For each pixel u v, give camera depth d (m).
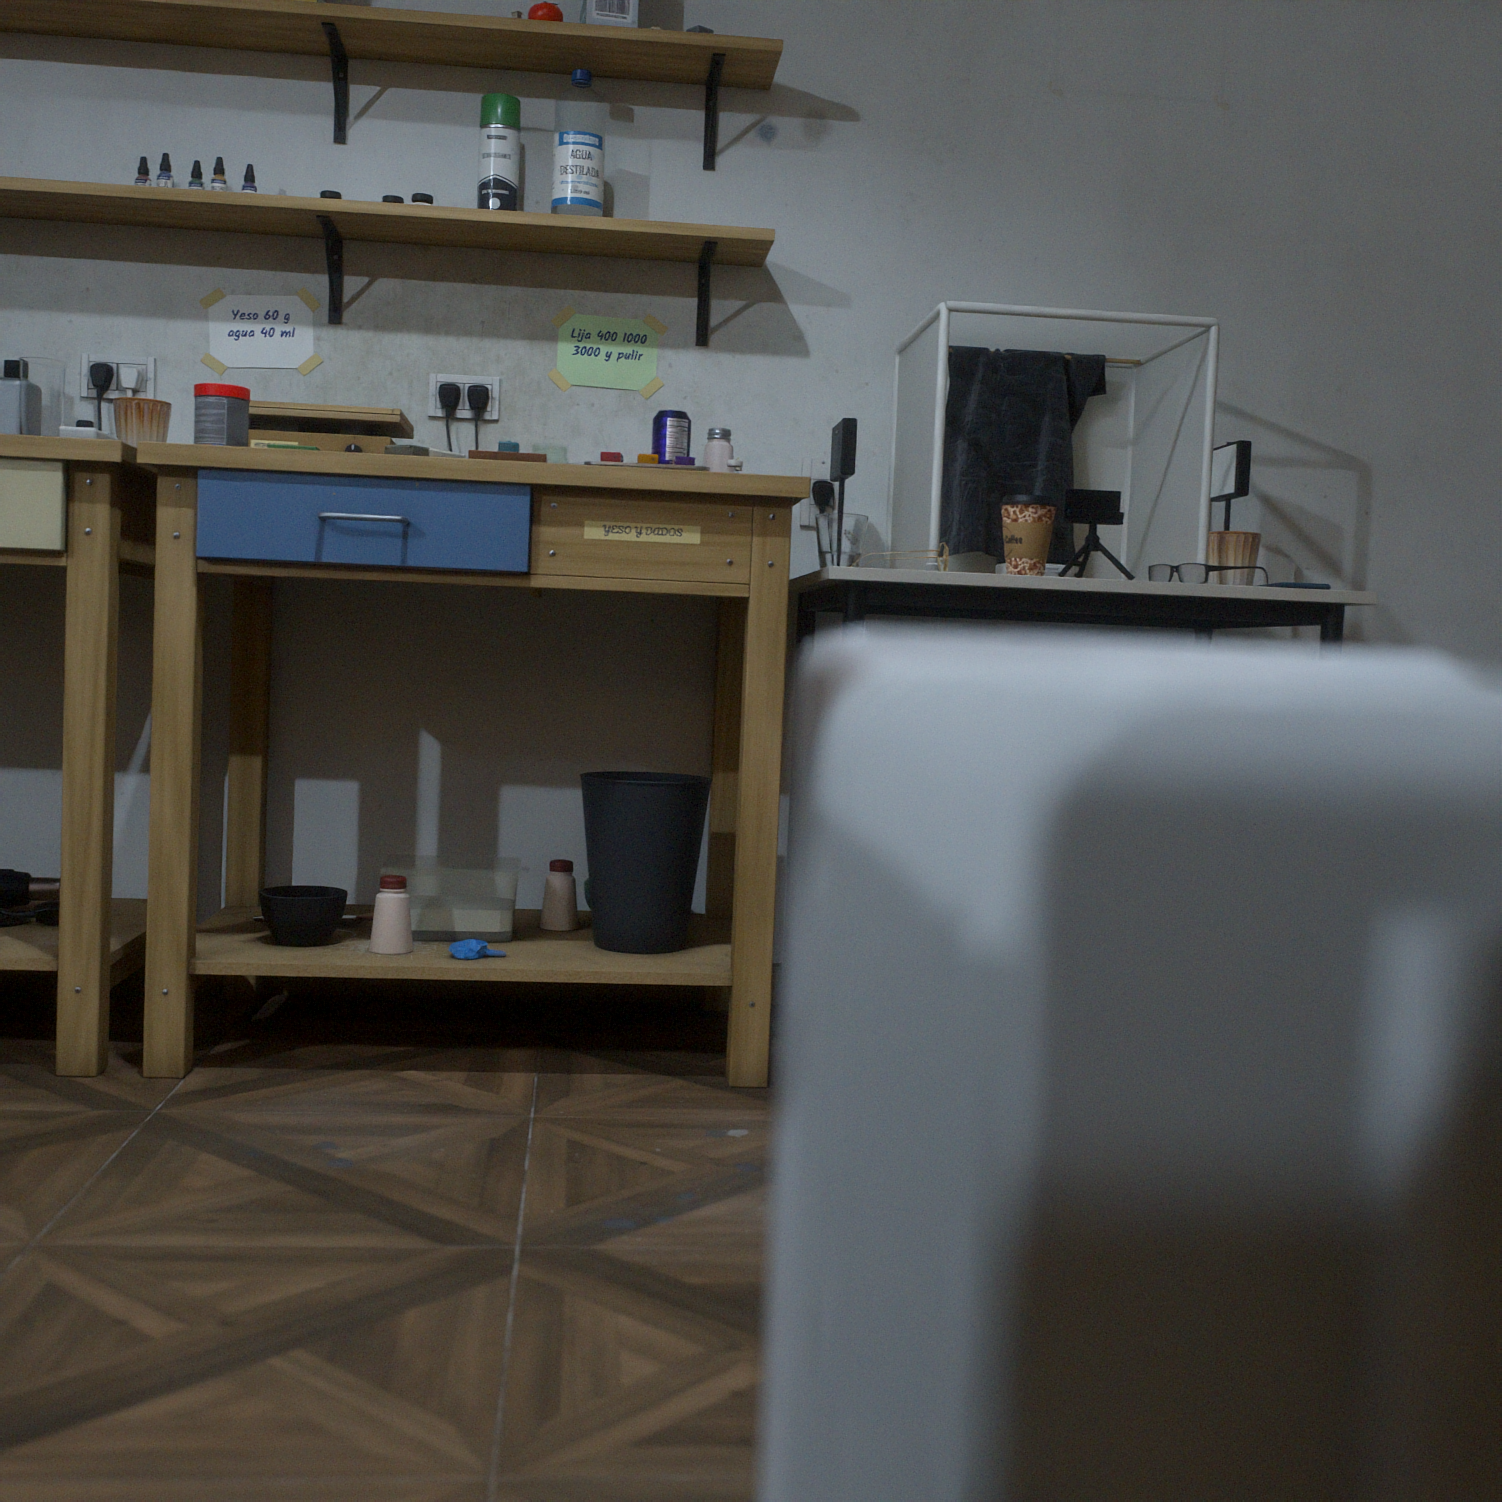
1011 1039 0.278
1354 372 2.990
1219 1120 0.279
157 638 2.249
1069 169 2.920
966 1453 0.319
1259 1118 0.280
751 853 2.344
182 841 2.267
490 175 2.706
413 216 2.632
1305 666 0.560
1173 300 2.951
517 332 2.843
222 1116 2.114
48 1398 1.321
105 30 2.707
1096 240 2.932
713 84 2.750
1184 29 2.927
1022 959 0.276
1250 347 2.969
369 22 2.623
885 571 2.321
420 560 2.259
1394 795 0.279
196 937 2.471
